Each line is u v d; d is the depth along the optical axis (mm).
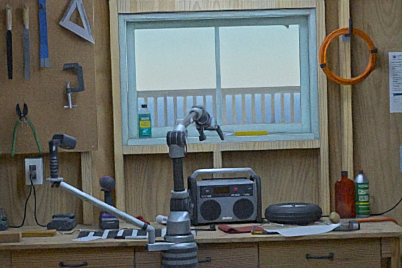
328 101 5096
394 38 5092
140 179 5087
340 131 5104
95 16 5049
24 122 4946
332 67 5090
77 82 4945
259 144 5006
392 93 5102
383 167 5117
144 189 5089
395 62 5096
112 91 4977
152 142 4994
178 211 4167
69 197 5081
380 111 5105
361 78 4934
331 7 5078
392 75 5098
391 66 5096
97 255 4433
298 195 5111
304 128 5114
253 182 4834
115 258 4436
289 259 4456
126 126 5006
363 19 5084
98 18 5049
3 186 5070
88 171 4989
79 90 4906
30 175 4842
